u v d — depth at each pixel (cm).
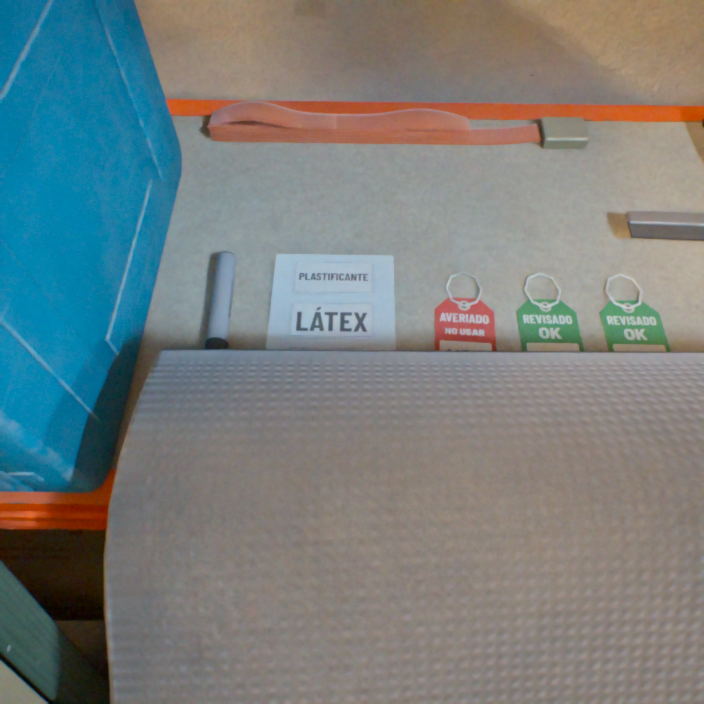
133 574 27.0
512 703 28.7
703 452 28.5
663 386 32.4
